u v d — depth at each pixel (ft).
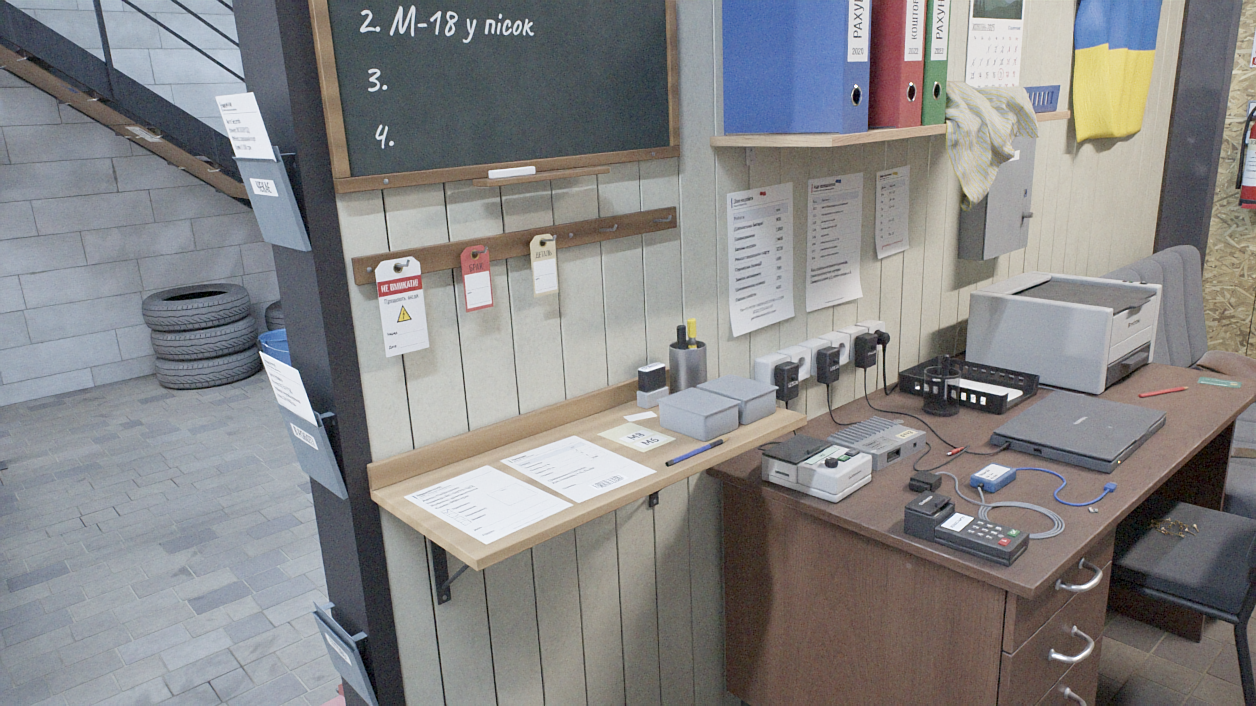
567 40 4.513
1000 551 4.485
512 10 4.264
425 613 4.602
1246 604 5.650
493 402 4.650
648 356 5.378
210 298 16.140
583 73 4.619
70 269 16.306
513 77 4.336
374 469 4.189
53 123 15.728
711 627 6.310
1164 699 7.011
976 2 7.193
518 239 4.518
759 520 5.726
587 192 4.823
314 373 4.153
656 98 4.997
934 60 5.290
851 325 6.819
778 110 5.090
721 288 5.719
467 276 4.318
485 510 3.941
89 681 7.927
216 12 17.177
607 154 4.799
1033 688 4.850
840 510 5.174
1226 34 13.397
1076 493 5.243
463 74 4.148
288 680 7.782
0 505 11.746
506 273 4.558
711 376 5.809
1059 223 9.124
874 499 5.292
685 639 6.132
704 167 5.406
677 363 5.239
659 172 5.163
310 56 3.678
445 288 4.329
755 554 5.826
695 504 5.937
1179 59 10.567
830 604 5.414
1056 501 5.156
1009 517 4.993
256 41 3.786
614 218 4.934
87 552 10.332
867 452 5.718
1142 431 5.839
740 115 5.311
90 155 16.191
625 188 5.005
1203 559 6.151
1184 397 6.709
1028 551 4.623
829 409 6.431
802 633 5.655
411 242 4.159
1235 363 9.838
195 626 8.686
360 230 3.976
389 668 4.497
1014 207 7.812
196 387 16.324
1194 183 14.140
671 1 4.912
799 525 5.464
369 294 4.062
